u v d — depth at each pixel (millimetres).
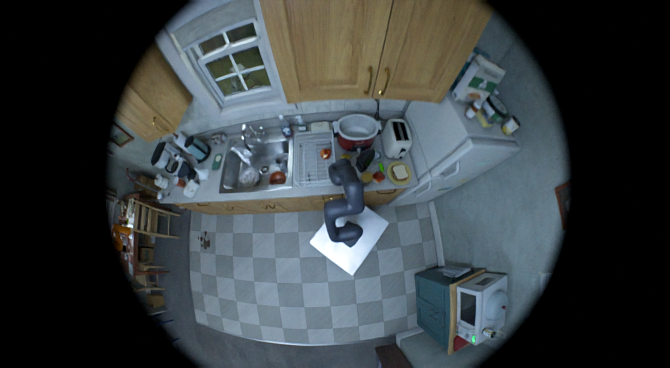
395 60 509
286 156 1349
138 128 498
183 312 1232
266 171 1295
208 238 1721
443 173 874
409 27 374
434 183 1068
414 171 1116
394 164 1115
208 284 1486
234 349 1146
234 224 1814
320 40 426
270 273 1621
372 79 601
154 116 490
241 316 1376
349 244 917
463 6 233
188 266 1536
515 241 676
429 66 519
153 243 1533
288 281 1597
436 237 1744
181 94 656
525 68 416
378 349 1228
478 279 827
